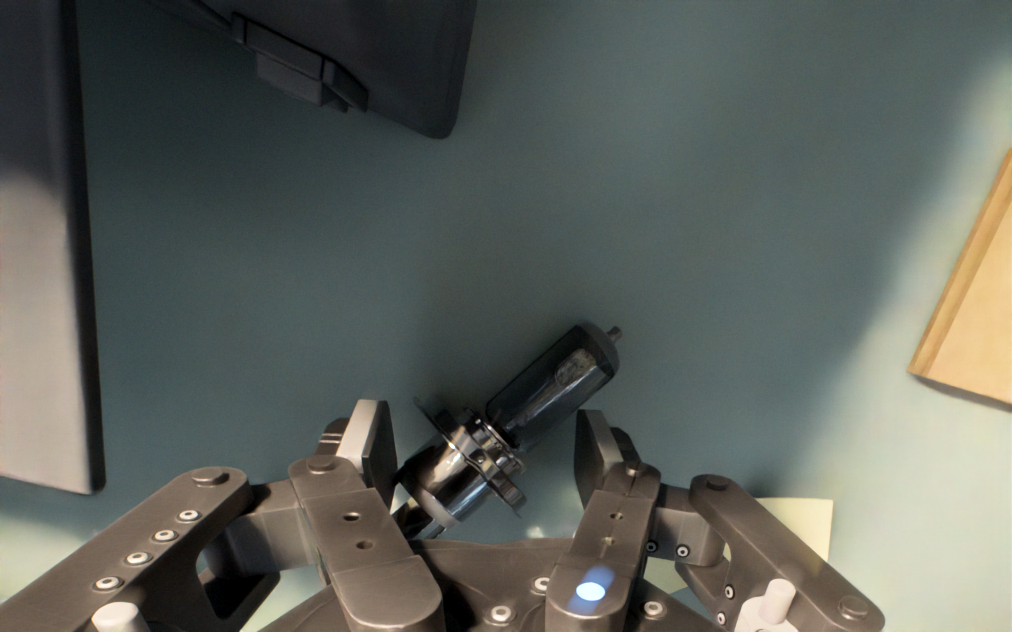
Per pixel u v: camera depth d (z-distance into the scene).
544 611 0.091
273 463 0.175
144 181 0.138
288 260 0.150
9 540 0.176
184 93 0.131
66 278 0.087
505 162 0.146
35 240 0.084
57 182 0.081
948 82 0.149
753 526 0.120
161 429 0.166
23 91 0.076
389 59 0.084
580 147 0.146
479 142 0.143
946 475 0.209
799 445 0.195
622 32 0.136
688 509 0.133
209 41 0.128
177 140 0.135
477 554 0.102
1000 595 0.242
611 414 0.181
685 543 0.137
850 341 0.180
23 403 0.094
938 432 0.200
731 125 0.148
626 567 0.090
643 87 0.142
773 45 0.141
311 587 0.198
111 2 0.123
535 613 0.092
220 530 0.103
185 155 0.137
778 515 0.196
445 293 0.158
